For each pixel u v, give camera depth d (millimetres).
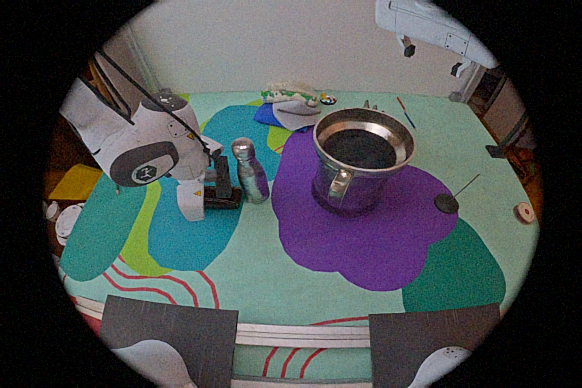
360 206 503
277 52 767
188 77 856
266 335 375
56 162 1593
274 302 438
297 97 744
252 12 643
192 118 346
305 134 739
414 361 328
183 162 394
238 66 818
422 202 572
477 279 445
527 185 1563
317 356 378
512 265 455
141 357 268
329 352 381
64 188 1122
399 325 366
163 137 323
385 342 351
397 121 444
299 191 601
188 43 731
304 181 621
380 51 743
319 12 640
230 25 680
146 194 605
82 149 1556
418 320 369
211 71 835
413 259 482
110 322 366
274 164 661
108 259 490
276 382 324
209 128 771
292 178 628
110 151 286
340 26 676
